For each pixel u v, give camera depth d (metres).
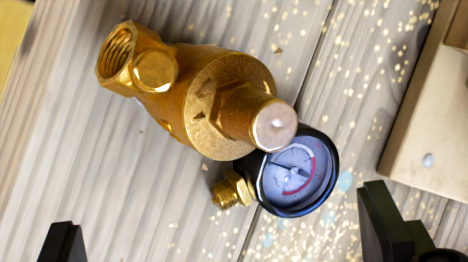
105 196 0.388
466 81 0.466
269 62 0.416
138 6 0.375
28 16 0.425
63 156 0.374
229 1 0.397
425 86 0.454
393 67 0.455
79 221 0.385
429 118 0.460
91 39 0.368
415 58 0.462
